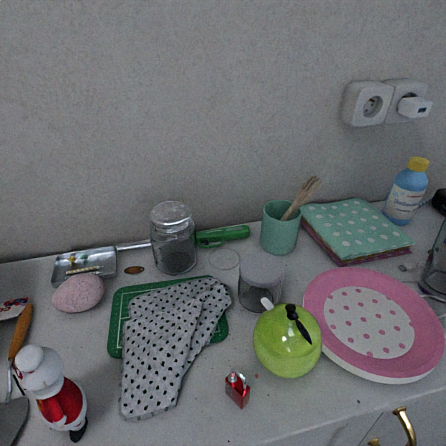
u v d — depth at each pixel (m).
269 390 0.396
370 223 0.631
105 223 0.610
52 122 0.478
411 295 0.481
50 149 0.501
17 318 0.488
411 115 0.538
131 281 0.547
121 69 0.458
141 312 0.487
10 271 0.570
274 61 0.506
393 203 0.645
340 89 0.563
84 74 0.450
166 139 0.539
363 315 0.467
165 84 0.486
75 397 0.326
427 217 0.686
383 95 0.543
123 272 0.564
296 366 0.368
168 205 0.525
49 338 0.459
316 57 0.519
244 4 0.448
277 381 0.405
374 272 0.519
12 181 0.516
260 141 0.586
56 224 0.584
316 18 0.483
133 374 0.402
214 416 0.373
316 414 0.373
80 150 0.514
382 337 0.437
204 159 0.580
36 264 0.584
